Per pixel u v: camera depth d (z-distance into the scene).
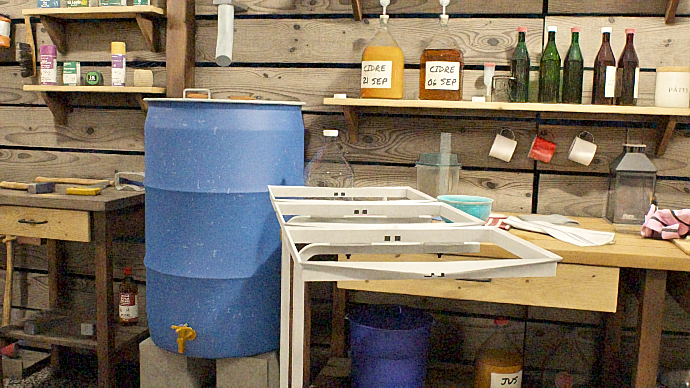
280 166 2.181
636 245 1.874
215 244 2.108
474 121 2.458
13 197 2.390
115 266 2.892
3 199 2.402
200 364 2.368
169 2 2.598
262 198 2.143
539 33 2.368
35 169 2.937
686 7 2.242
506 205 2.463
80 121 2.855
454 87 2.295
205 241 2.106
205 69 2.690
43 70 2.732
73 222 2.351
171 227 2.133
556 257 0.990
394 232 1.204
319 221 1.516
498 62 2.414
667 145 2.306
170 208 2.127
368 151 2.565
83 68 2.824
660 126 2.256
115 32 2.768
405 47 2.489
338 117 2.580
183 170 2.092
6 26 2.827
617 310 2.331
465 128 2.468
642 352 1.799
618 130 2.340
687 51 2.256
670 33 2.262
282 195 1.793
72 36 2.820
